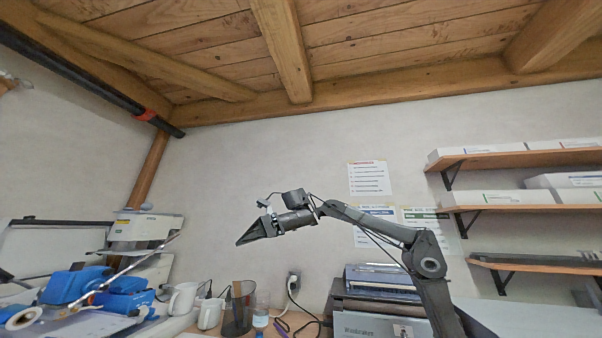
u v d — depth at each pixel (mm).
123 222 925
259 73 1305
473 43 1069
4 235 767
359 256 897
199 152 1429
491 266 657
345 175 1086
